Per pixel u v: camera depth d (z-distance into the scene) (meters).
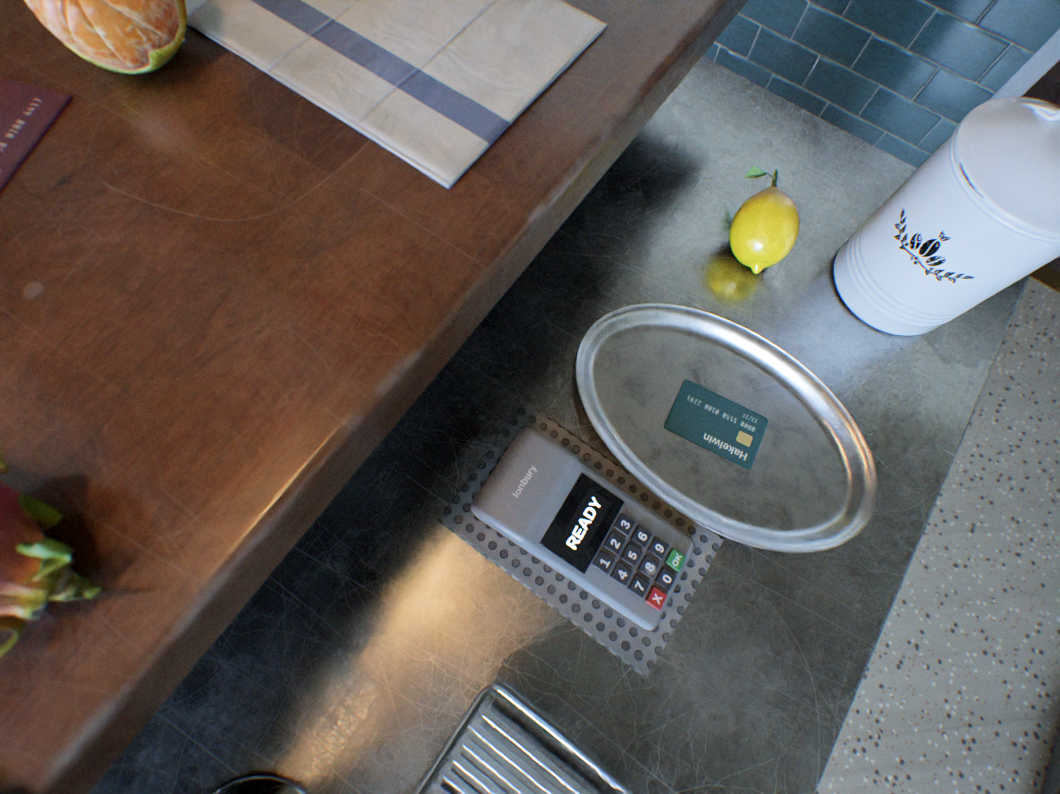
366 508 0.399
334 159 0.284
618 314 0.448
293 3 0.318
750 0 1.430
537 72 0.307
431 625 0.374
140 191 0.271
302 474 0.228
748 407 0.439
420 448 0.416
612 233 0.493
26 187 0.269
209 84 0.297
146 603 0.207
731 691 0.369
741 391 0.443
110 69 0.282
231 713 0.351
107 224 0.264
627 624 0.378
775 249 0.442
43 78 0.293
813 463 0.425
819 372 0.455
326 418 0.236
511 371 0.442
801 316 0.473
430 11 0.321
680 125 0.542
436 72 0.305
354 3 0.320
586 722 0.359
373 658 0.365
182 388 0.237
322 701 0.355
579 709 0.361
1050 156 0.324
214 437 0.231
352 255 0.264
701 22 0.337
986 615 1.261
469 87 0.301
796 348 0.462
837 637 0.384
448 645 0.370
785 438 0.431
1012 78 1.231
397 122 0.290
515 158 0.290
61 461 0.224
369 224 0.271
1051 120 0.332
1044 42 1.152
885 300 0.438
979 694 1.203
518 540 0.345
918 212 0.381
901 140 1.485
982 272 0.372
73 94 0.290
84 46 0.262
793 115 0.554
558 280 0.474
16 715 0.193
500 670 0.367
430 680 0.363
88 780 0.211
